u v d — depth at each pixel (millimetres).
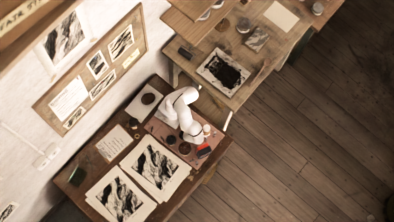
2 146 2011
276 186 3486
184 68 2837
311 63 3814
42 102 2025
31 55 1708
